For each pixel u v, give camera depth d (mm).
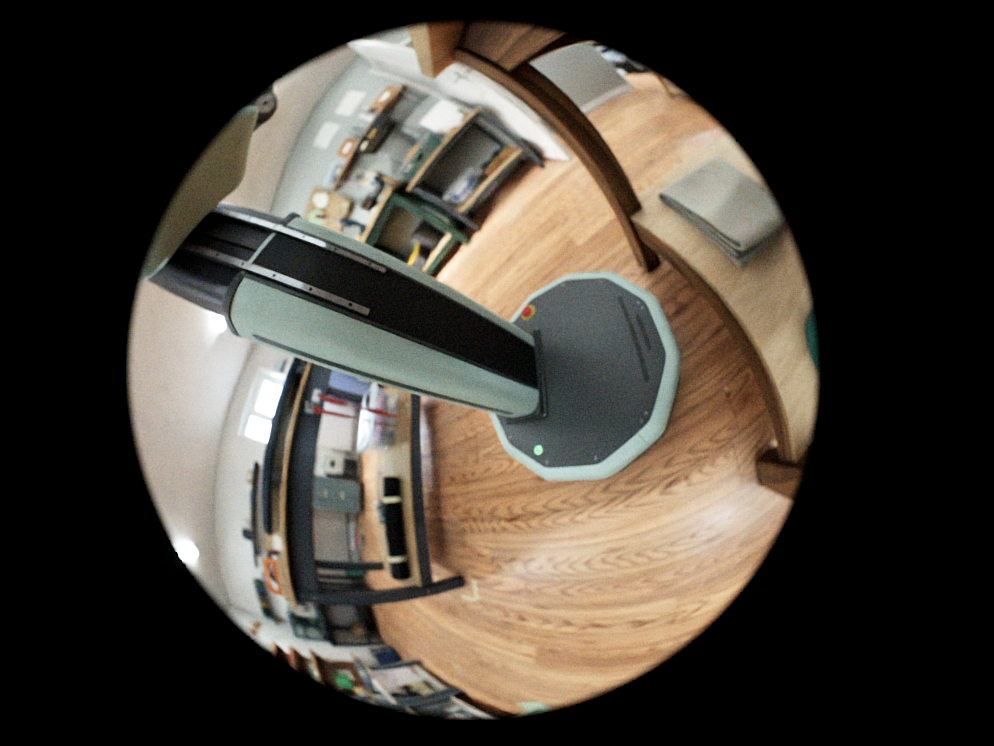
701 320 351
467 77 411
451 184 1713
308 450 648
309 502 541
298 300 195
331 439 2751
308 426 695
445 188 1744
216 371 1278
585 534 454
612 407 340
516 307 1016
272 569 304
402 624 867
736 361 246
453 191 1785
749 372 205
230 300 128
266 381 2505
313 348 218
